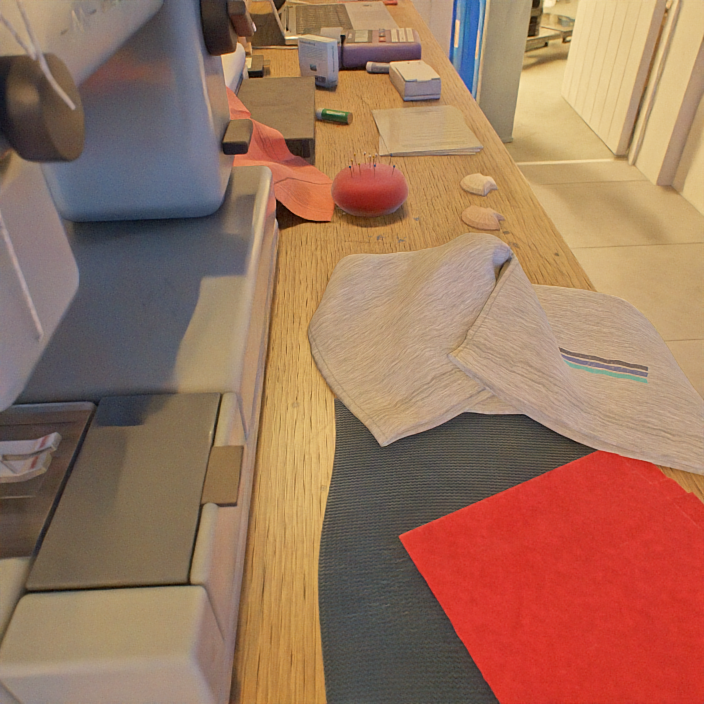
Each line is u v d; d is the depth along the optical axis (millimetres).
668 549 287
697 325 1626
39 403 278
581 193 2270
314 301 466
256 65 949
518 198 595
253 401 342
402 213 576
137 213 401
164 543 230
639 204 2188
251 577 288
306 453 347
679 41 2105
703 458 329
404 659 256
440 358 379
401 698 244
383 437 346
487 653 251
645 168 2373
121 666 186
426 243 531
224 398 276
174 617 196
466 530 301
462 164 664
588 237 2011
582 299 433
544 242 527
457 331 398
